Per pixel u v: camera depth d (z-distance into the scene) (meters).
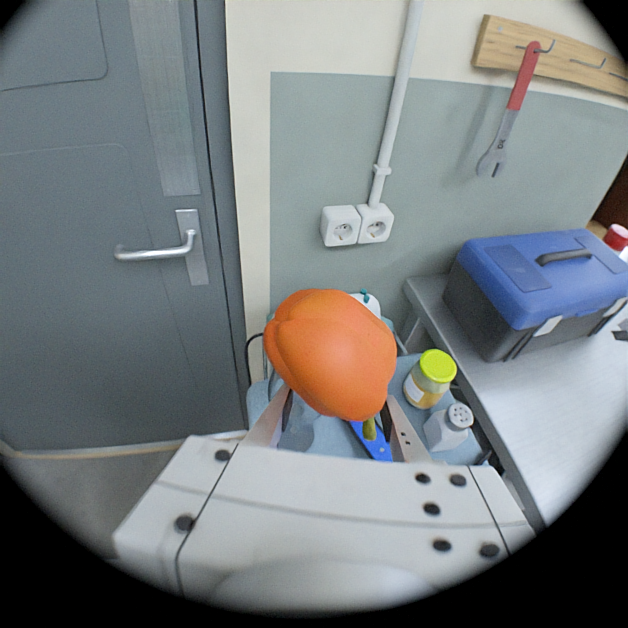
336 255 0.716
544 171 0.689
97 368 0.845
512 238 0.677
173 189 0.569
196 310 0.781
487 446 0.988
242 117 0.485
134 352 0.832
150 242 0.627
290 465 0.113
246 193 0.570
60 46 0.390
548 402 0.568
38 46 0.380
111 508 1.026
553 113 0.593
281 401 0.187
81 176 0.514
